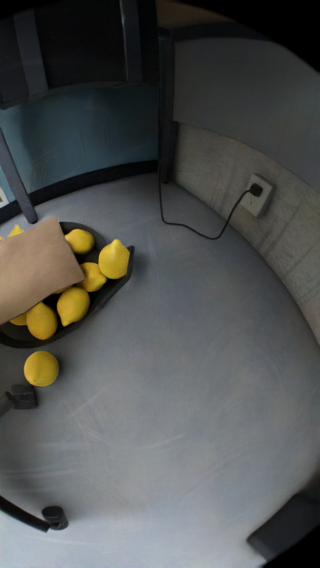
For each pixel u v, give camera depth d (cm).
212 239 45.2
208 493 16.2
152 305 37.6
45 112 28.9
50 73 8.5
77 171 53.5
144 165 65.7
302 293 31.1
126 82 13.4
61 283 29.8
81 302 32.7
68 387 30.5
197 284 39.3
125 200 57.8
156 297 38.4
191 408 26.9
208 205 55.2
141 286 40.0
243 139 22.8
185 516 13.6
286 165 17.3
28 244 38.5
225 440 22.3
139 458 23.0
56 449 24.3
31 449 23.9
